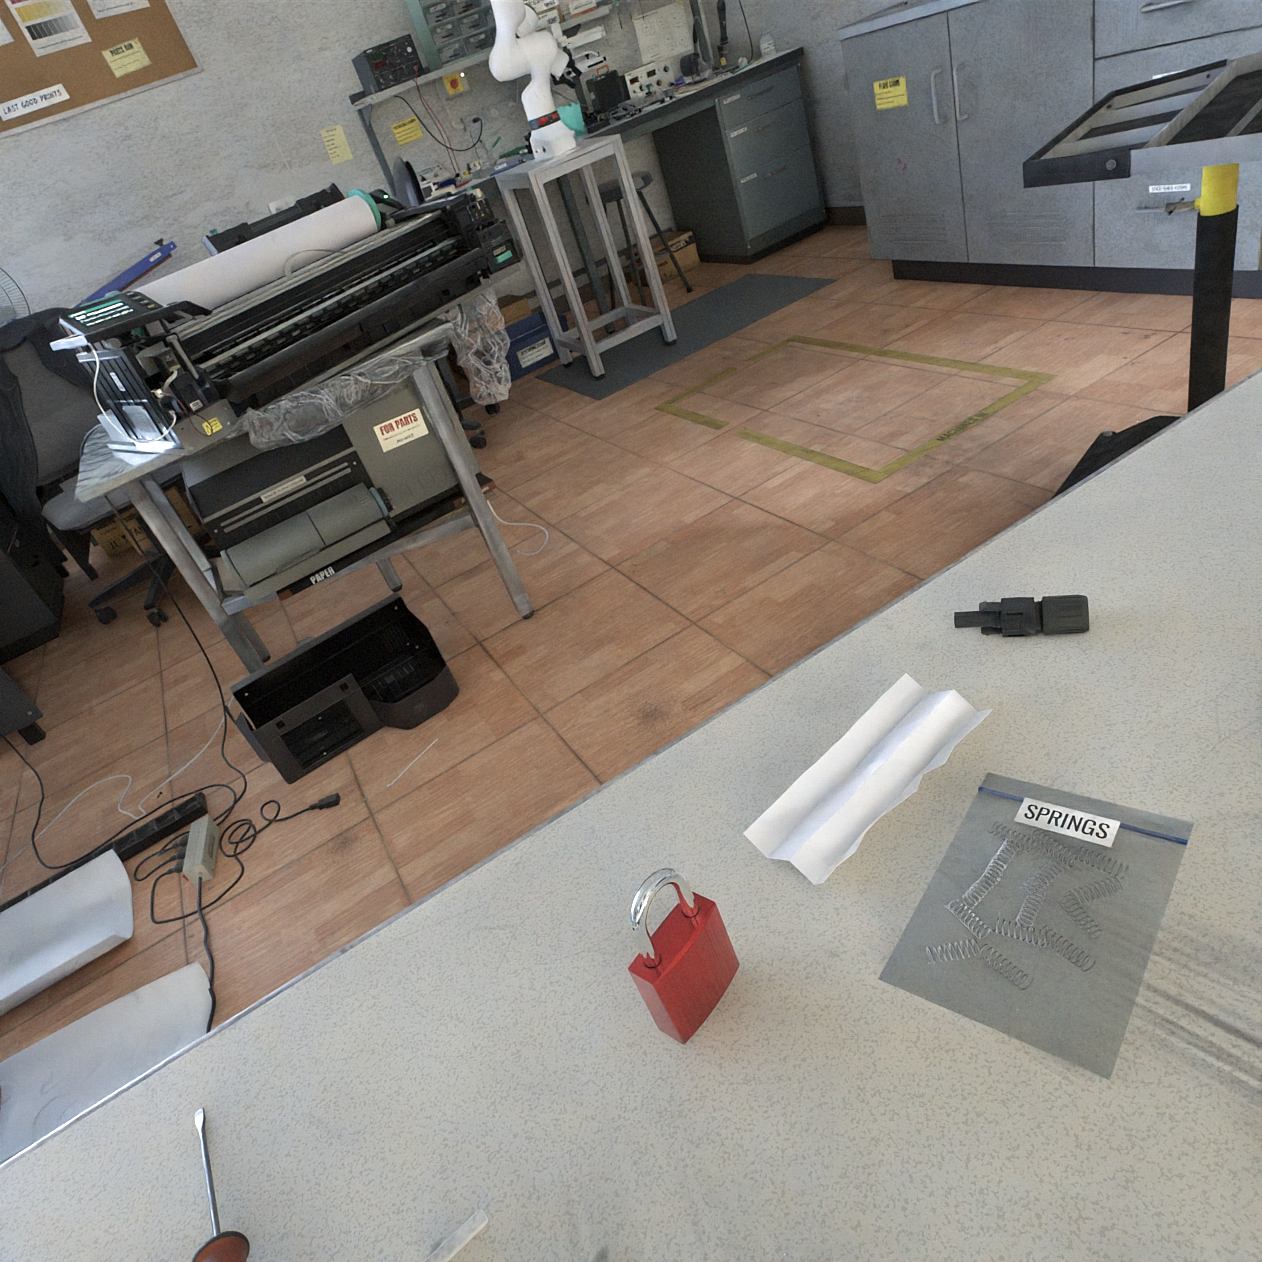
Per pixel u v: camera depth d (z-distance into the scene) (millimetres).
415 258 1943
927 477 2179
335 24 3848
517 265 2072
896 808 378
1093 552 475
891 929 333
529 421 3484
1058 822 338
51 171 3601
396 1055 357
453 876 1575
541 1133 312
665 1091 310
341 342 1734
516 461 3169
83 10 3465
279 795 1949
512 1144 312
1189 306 2480
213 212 3894
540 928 387
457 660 2178
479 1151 313
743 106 4022
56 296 3754
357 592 2689
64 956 1730
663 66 4288
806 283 3809
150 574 3137
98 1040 1506
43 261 3692
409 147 4148
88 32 3494
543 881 408
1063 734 382
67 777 2318
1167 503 489
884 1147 274
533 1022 349
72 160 3618
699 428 2885
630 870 397
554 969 367
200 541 3235
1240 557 437
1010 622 435
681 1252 268
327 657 2171
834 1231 260
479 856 1596
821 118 4198
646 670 1897
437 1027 361
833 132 4177
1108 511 500
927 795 379
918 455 2279
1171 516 479
